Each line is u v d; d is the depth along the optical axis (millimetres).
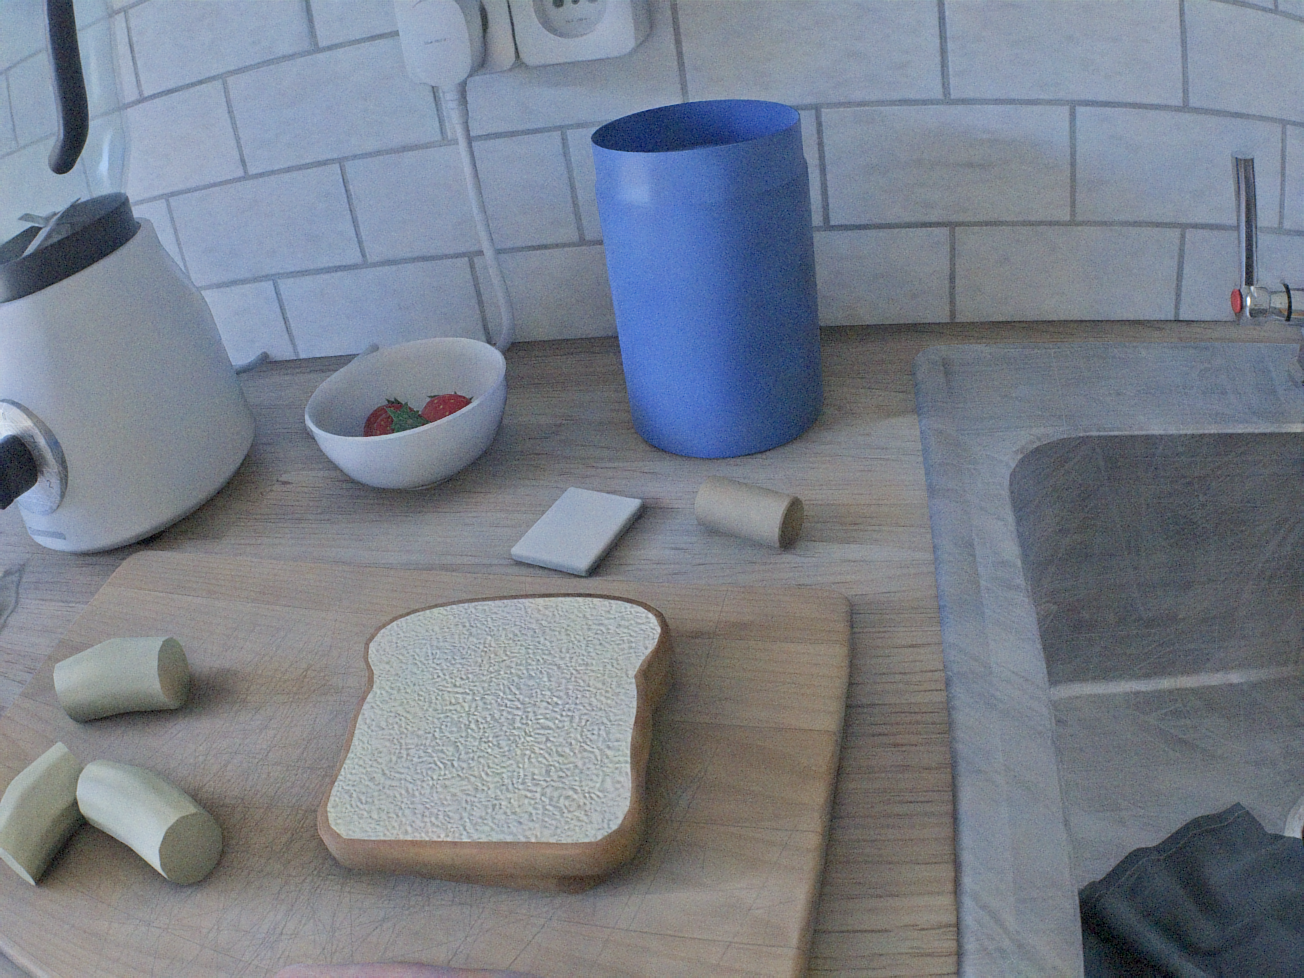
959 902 281
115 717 369
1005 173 548
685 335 478
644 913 275
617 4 486
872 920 283
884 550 434
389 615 407
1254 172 431
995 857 290
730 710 339
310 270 660
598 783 286
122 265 476
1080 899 421
